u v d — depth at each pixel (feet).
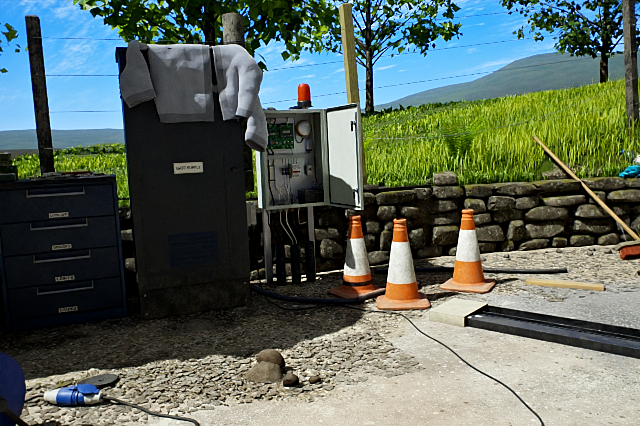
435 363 7.095
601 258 12.732
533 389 6.234
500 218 13.934
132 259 11.179
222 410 6.054
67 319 9.468
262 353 6.991
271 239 12.178
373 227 13.043
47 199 9.145
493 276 11.543
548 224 14.090
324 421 5.719
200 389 6.607
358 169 10.218
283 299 10.103
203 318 9.481
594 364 6.841
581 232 14.266
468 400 6.040
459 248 10.646
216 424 5.758
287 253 12.284
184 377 7.044
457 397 6.122
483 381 6.500
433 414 5.763
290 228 11.518
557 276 11.263
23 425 5.442
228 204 9.785
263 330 8.723
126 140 9.109
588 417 5.558
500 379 6.533
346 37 13.571
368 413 5.848
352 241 10.406
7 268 9.033
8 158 17.418
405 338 8.064
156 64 9.083
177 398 6.447
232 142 9.721
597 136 16.329
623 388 6.159
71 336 8.845
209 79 9.426
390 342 7.896
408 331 8.369
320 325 8.872
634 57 16.633
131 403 6.318
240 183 9.839
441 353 7.423
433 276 11.781
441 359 7.217
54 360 7.874
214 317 9.553
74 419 5.990
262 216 11.712
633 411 5.638
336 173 11.003
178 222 9.525
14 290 9.099
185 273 9.648
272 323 9.089
